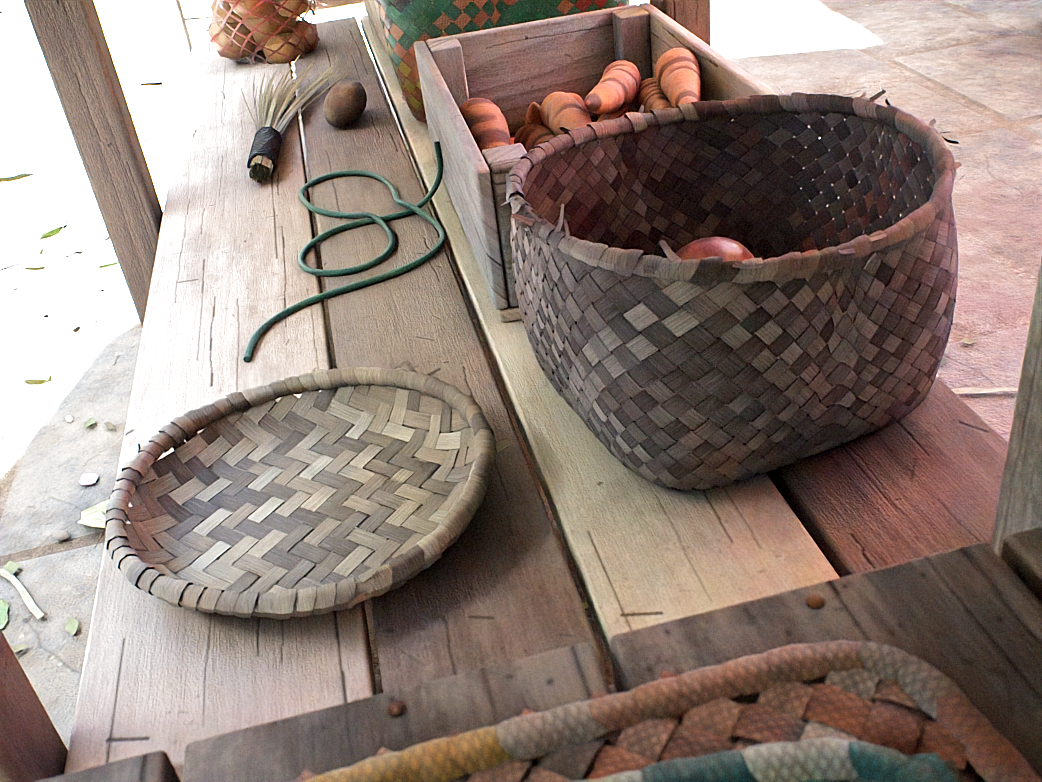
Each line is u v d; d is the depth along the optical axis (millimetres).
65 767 476
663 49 974
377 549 571
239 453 658
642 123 679
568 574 542
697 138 703
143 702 502
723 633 303
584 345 546
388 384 663
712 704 277
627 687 293
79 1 907
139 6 2958
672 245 736
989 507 548
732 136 702
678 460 549
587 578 539
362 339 772
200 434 650
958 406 623
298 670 508
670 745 269
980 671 282
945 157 549
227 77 1415
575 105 858
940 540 531
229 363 765
